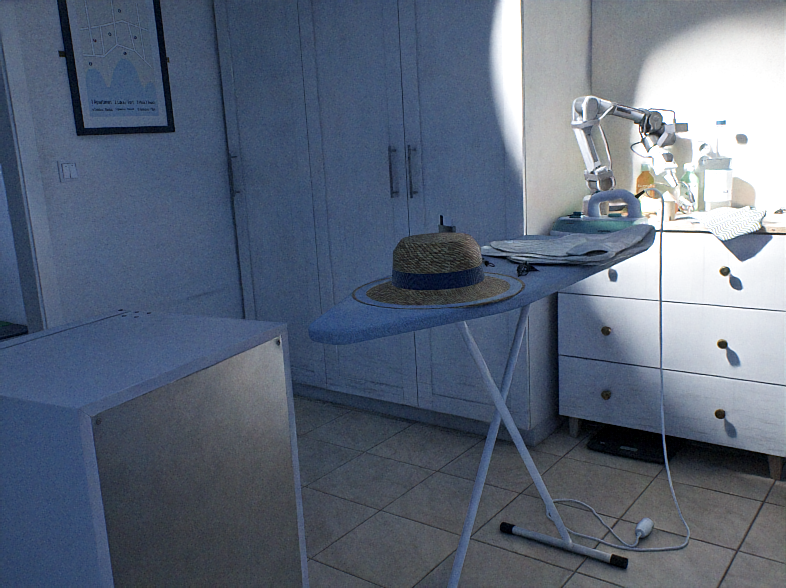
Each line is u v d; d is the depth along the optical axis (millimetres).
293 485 1492
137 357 1266
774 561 2089
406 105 2882
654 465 2694
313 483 2700
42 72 2826
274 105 3297
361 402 3397
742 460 2698
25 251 2869
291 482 1486
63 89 2894
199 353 1268
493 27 2617
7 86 2729
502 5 2574
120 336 1415
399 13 2821
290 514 1488
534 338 2824
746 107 2739
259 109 3355
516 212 2695
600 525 2315
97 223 3048
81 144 2968
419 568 2140
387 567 2154
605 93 3027
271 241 3476
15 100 2743
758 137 2735
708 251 2483
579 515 2380
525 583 2044
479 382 2943
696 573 2051
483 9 2626
